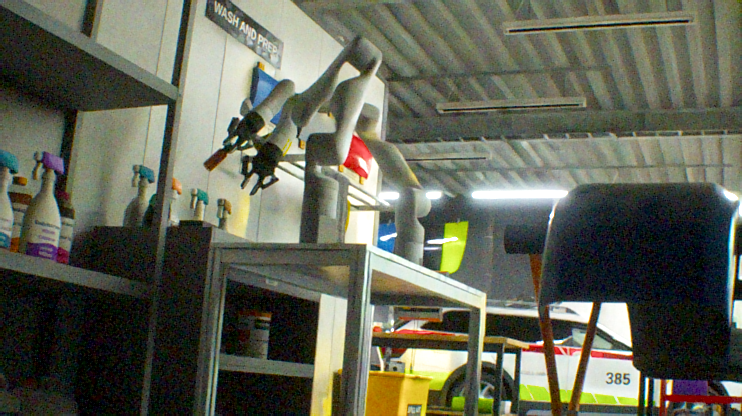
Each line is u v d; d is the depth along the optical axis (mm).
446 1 7602
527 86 9458
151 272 2304
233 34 3401
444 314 10140
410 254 2879
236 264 2252
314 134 2360
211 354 2196
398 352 9366
